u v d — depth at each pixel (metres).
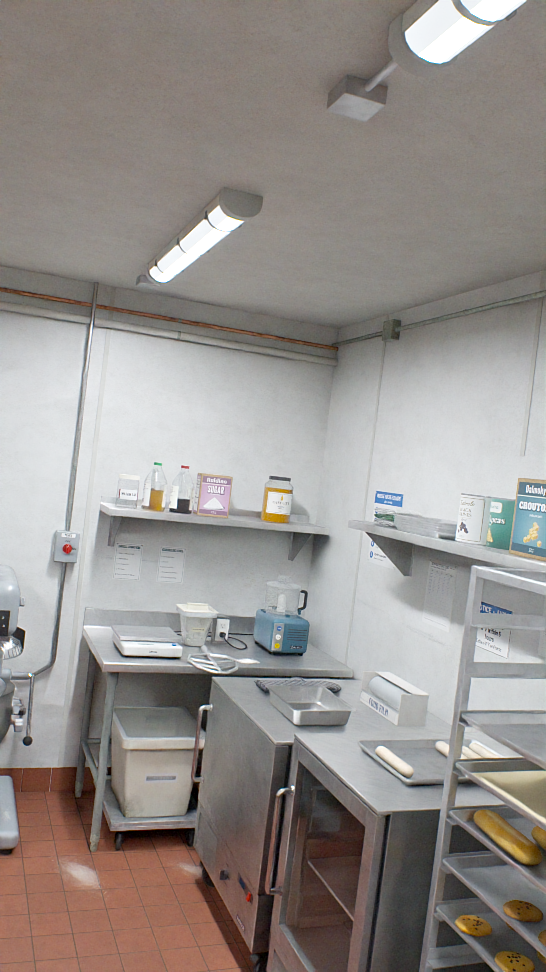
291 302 4.117
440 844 2.073
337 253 3.113
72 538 4.171
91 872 3.500
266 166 2.299
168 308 4.346
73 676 4.288
